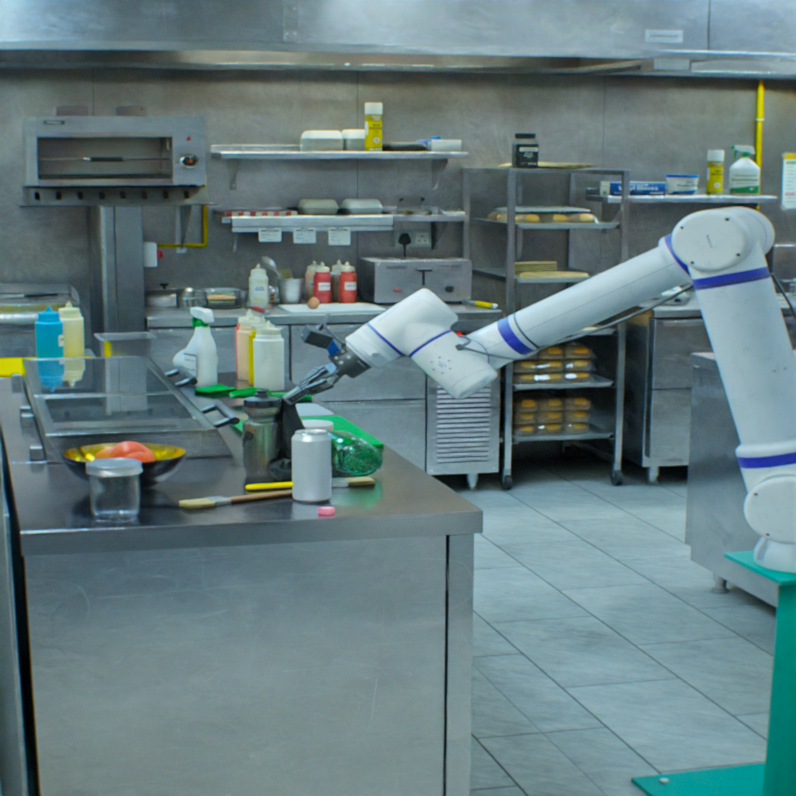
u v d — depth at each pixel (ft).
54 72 20.801
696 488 16.222
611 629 15.058
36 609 9.055
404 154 21.232
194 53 21.142
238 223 20.864
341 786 9.728
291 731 9.573
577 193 22.789
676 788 11.126
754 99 23.091
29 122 19.548
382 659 9.605
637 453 21.527
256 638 9.394
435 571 9.559
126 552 9.104
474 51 17.944
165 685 9.329
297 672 9.499
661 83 22.718
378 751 9.733
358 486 10.199
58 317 15.571
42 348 15.544
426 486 10.205
